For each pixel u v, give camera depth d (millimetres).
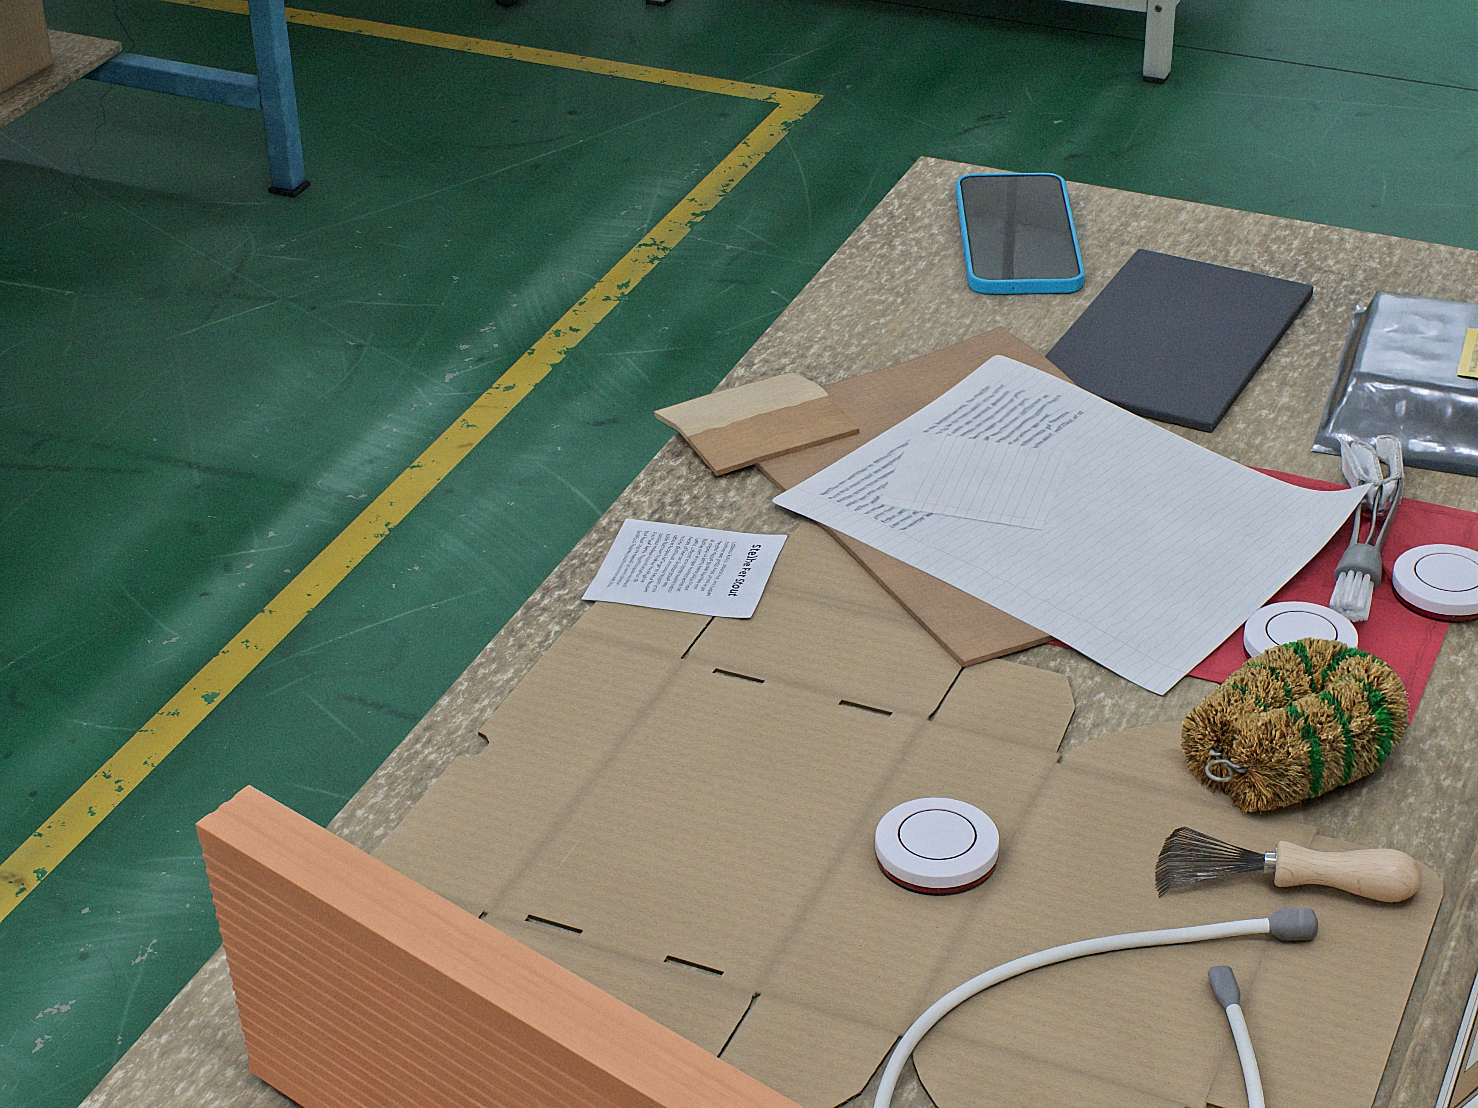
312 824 1077
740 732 1367
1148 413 1622
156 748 2673
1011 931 1236
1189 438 1605
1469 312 1656
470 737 1373
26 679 2776
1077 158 3769
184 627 2849
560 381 3272
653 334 3367
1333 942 1226
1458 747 1349
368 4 4303
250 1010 1137
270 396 3256
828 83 4004
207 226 3647
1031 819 1304
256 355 3343
